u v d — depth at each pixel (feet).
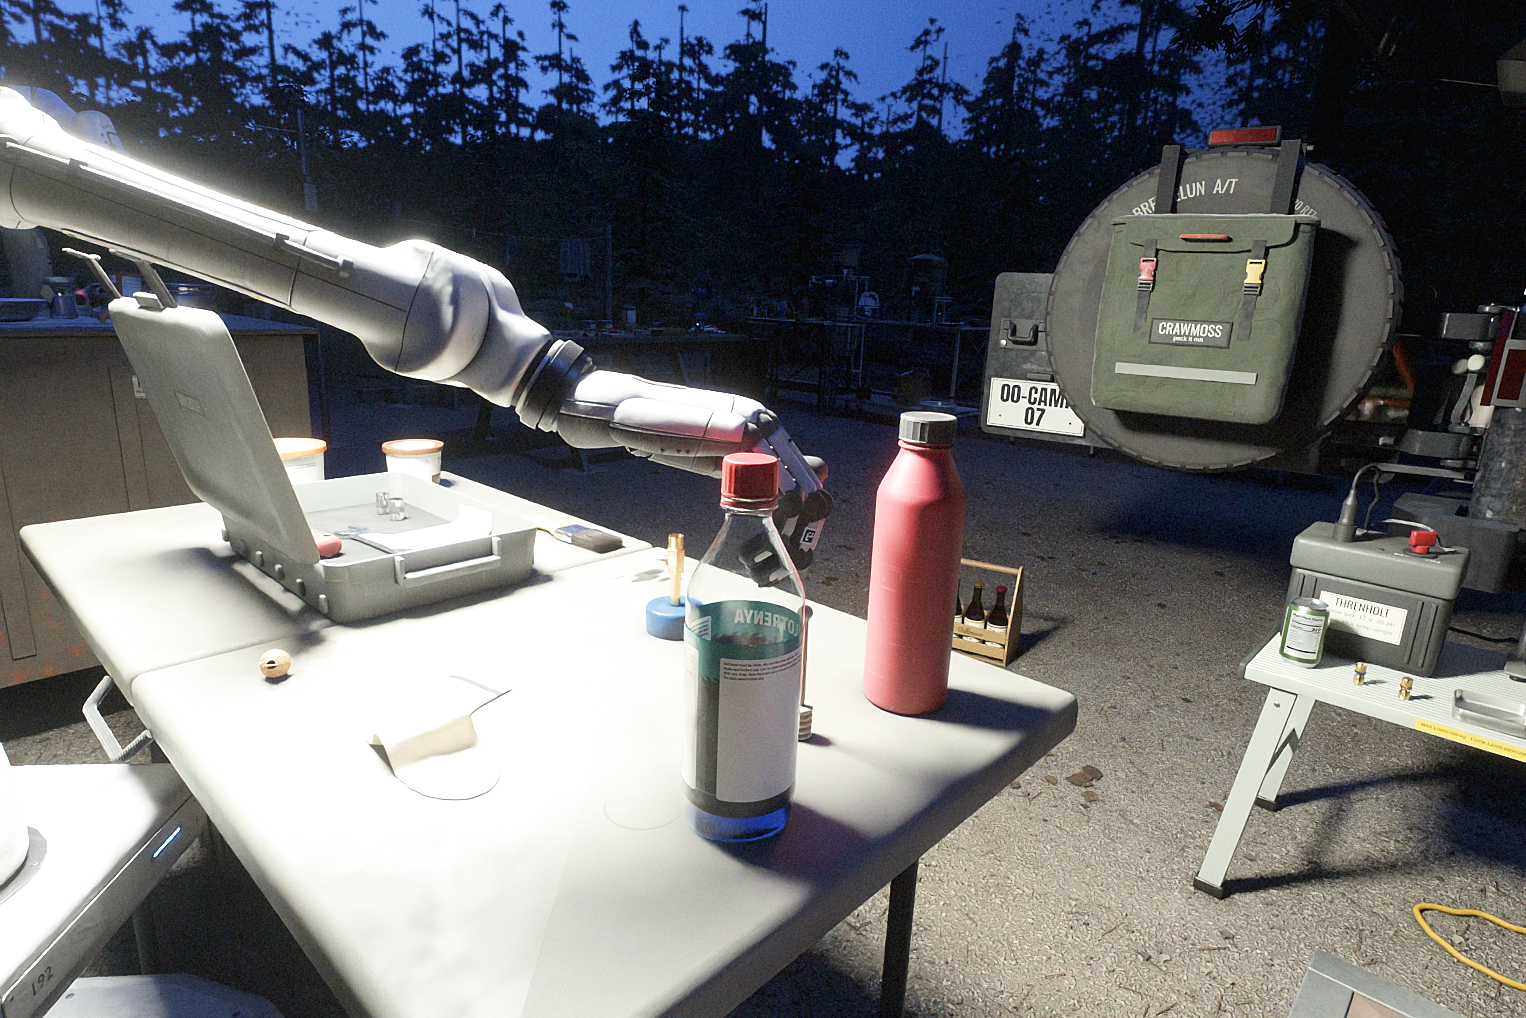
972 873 5.495
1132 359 6.719
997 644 8.608
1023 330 8.716
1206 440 7.113
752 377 27.915
